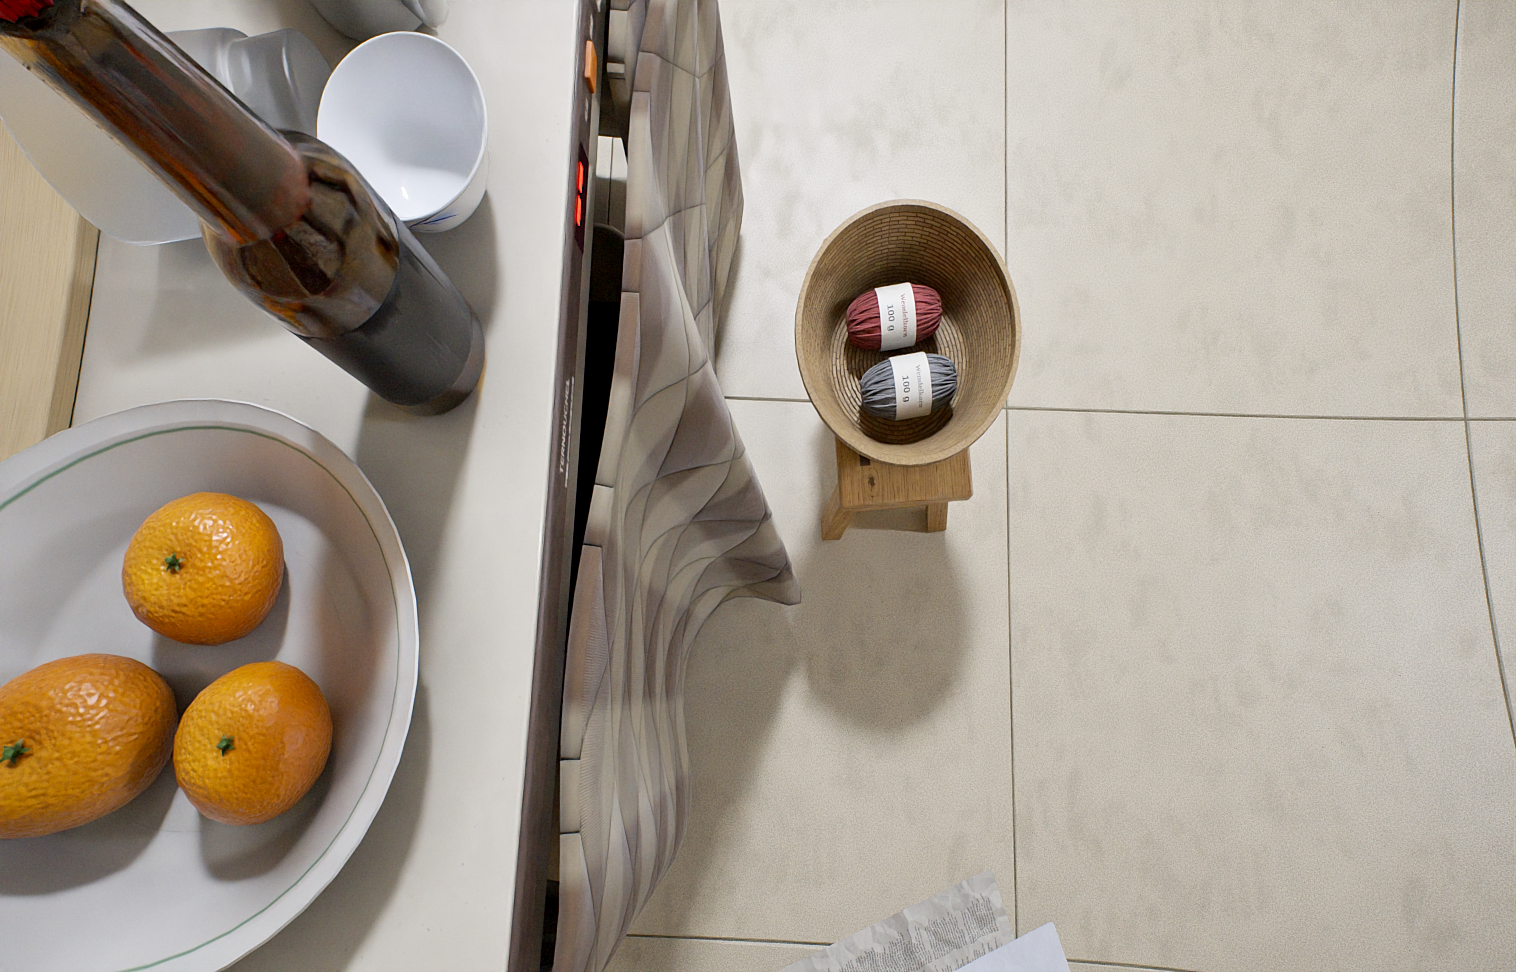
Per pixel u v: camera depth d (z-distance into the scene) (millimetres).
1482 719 1132
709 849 1113
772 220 1249
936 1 1301
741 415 1204
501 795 429
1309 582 1160
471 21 496
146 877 415
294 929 420
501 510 451
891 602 1160
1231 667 1143
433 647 440
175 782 424
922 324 918
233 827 420
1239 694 1138
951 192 1253
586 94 510
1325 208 1241
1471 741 1128
